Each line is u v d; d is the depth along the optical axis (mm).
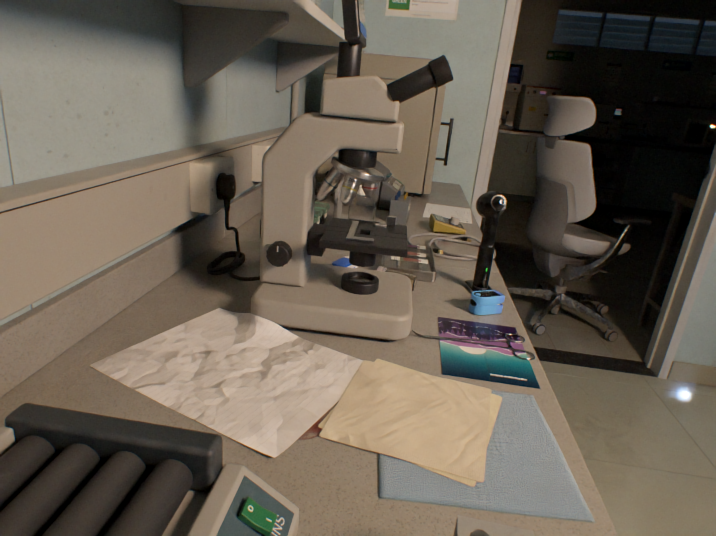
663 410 2142
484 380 633
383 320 688
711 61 6186
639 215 6371
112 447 363
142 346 638
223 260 968
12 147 511
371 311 695
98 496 318
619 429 1984
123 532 294
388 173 1560
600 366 2465
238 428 504
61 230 526
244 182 1088
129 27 683
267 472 452
